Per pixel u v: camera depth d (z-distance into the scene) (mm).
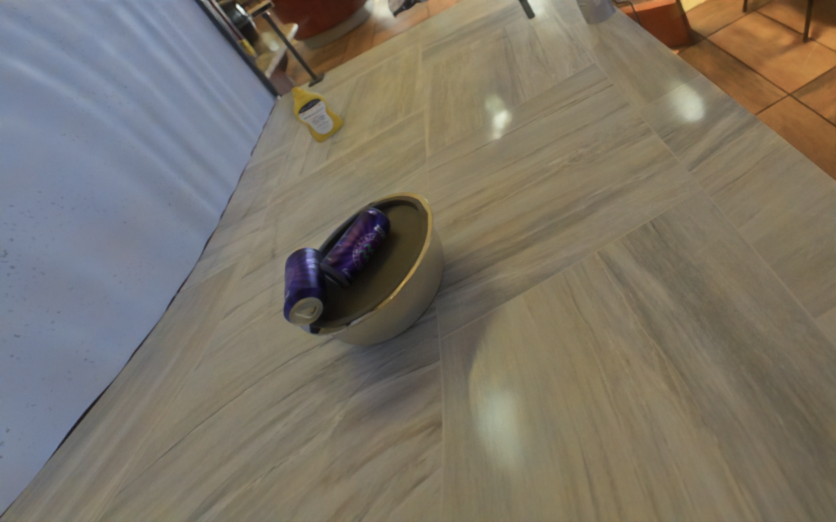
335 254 766
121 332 1054
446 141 1213
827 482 488
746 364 556
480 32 1705
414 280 747
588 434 566
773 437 510
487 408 633
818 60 2043
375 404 706
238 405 824
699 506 502
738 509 493
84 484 886
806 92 1924
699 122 911
